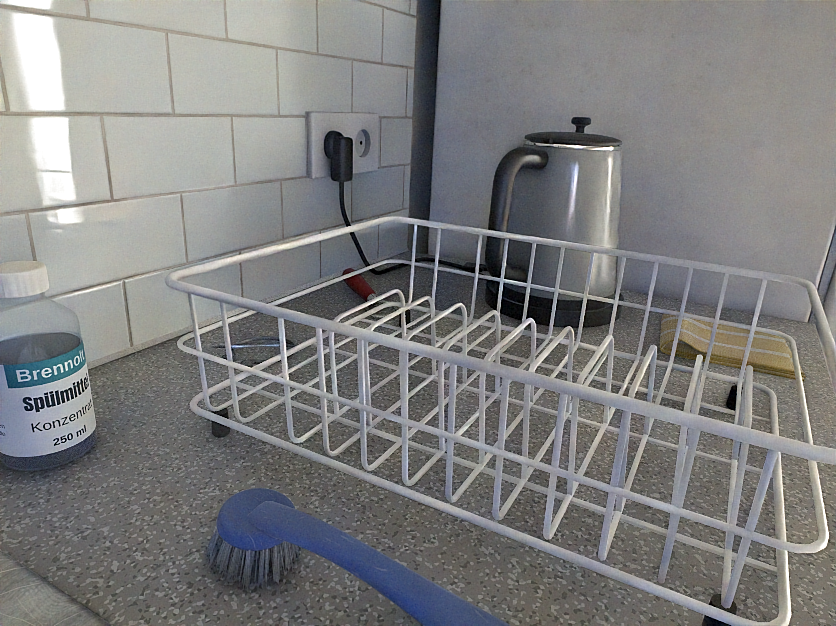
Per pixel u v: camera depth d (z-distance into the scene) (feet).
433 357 1.020
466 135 3.089
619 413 1.679
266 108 2.212
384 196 3.071
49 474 1.289
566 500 1.169
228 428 1.467
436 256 2.143
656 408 0.858
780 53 2.356
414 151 3.306
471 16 2.906
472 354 2.026
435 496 1.283
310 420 1.559
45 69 1.509
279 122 2.287
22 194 1.521
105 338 1.813
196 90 1.923
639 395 1.792
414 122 3.242
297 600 1.000
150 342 1.956
